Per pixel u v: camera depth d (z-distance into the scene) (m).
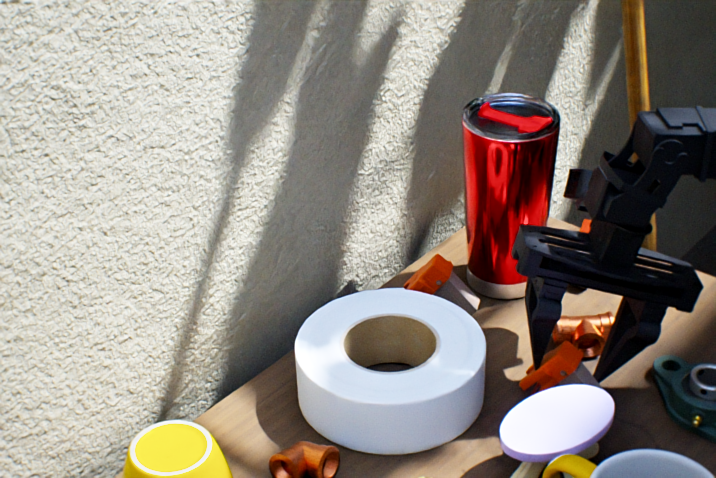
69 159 0.852
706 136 0.900
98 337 0.932
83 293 0.905
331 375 0.978
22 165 0.821
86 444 0.960
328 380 0.973
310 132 1.054
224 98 0.955
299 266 1.105
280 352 1.125
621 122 1.540
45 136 0.828
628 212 0.920
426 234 1.258
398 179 1.184
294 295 1.113
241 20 0.941
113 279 0.925
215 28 0.922
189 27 0.901
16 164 0.816
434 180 1.236
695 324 1.108
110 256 0.914
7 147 0.806
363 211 1.156
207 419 1.019
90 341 0.927
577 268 0.981
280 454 0.938
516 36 1.270
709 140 0.898
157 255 0.954
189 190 0.959
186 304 1.000
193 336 1.021
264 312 1.086
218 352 1.054
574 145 1.457
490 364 1.069
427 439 0.972
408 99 1.153
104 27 0.837
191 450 0.830
